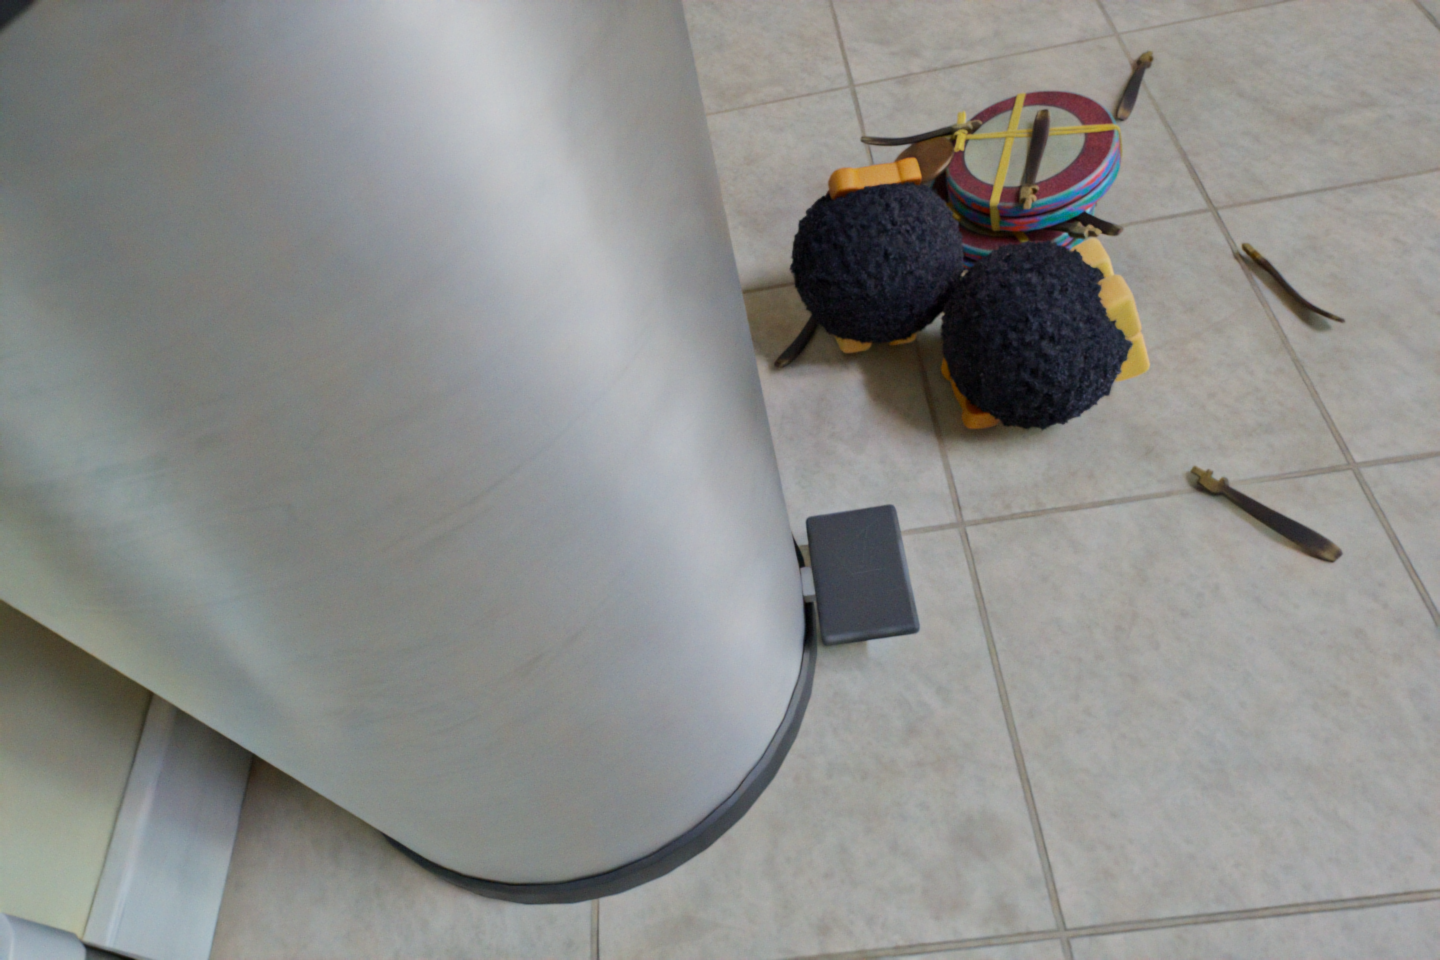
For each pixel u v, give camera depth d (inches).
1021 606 19.28
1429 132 24.54
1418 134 24.57
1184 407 21.22
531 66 6.88
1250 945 15.40
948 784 17.60
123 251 5.78
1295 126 25.48
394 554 8.67
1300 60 26.90
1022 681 18.43
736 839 17.70
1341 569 18.57
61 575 8.14
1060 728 17.81
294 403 7.08
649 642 12.20
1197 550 19.30
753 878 17.27
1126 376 20.87
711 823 17.07
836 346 23.95
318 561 8.40
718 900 17.17
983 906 16.38
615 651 11.81
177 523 7.61
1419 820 15.97
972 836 17.03
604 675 11.98
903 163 21.41
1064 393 19.45
